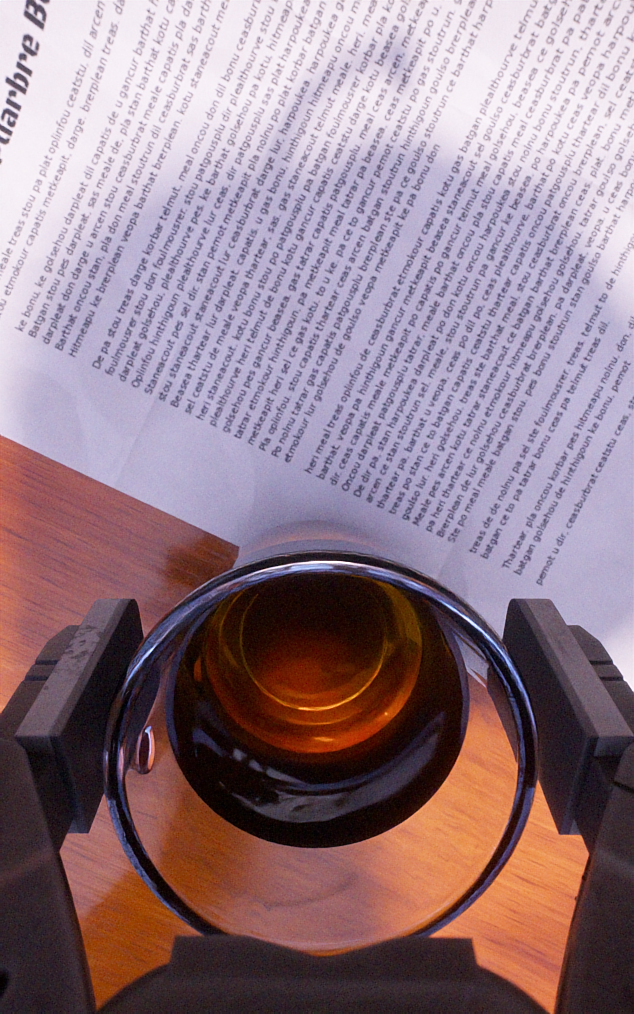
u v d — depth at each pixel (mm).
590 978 52
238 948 60
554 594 189
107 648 102
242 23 170
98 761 98
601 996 51
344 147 174
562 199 178
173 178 173
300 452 182
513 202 178
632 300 182
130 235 174
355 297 178
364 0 171
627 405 185
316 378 180
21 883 59
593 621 191
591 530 188
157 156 172
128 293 176
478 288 180
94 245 174
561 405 184
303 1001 55
